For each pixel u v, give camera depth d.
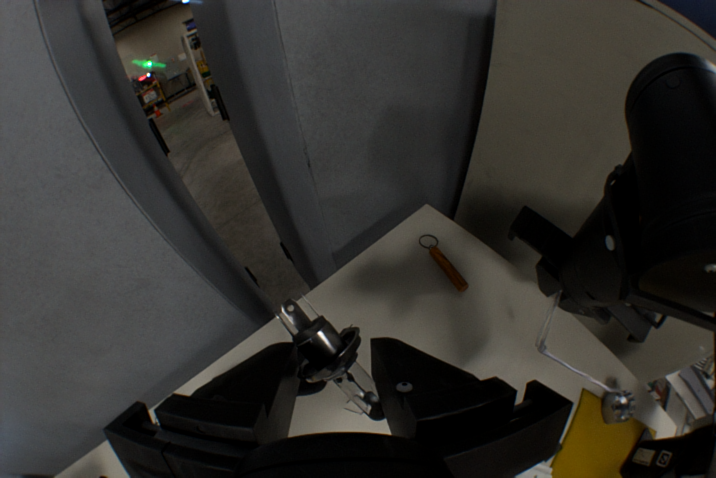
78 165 0.095
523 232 0.161
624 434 0.131
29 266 0.078
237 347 0.287
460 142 0.481
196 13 0.249
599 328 0.321
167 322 0.241
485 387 0.062
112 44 0.174
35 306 0.089
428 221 0.394
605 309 0.114
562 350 0.239
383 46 0.220
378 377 0.110
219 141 2.737
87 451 0.174
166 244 0.195
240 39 0.199
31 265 0.080
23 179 0.055
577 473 0.129
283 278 1.403
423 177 0.462
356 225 0.407
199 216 0.483
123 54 4.189
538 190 0.330
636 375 0.246
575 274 0.108
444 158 0.474
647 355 0.218
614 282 0.070
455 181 0.586
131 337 0.206
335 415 0.233
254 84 0.246
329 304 0.319
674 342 0.157
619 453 0.117
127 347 0.206
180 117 4.141
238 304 0.340
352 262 0.357
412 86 0.290
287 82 0.188
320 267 0.556
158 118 4.847
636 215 0.057
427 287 0.323
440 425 0.053
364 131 0.290
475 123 0.476
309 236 0.462
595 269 0.083
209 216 1.813
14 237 0.059
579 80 0.176
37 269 0.086
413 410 0.057
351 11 0.168
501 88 0.278
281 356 0.110
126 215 0.149
